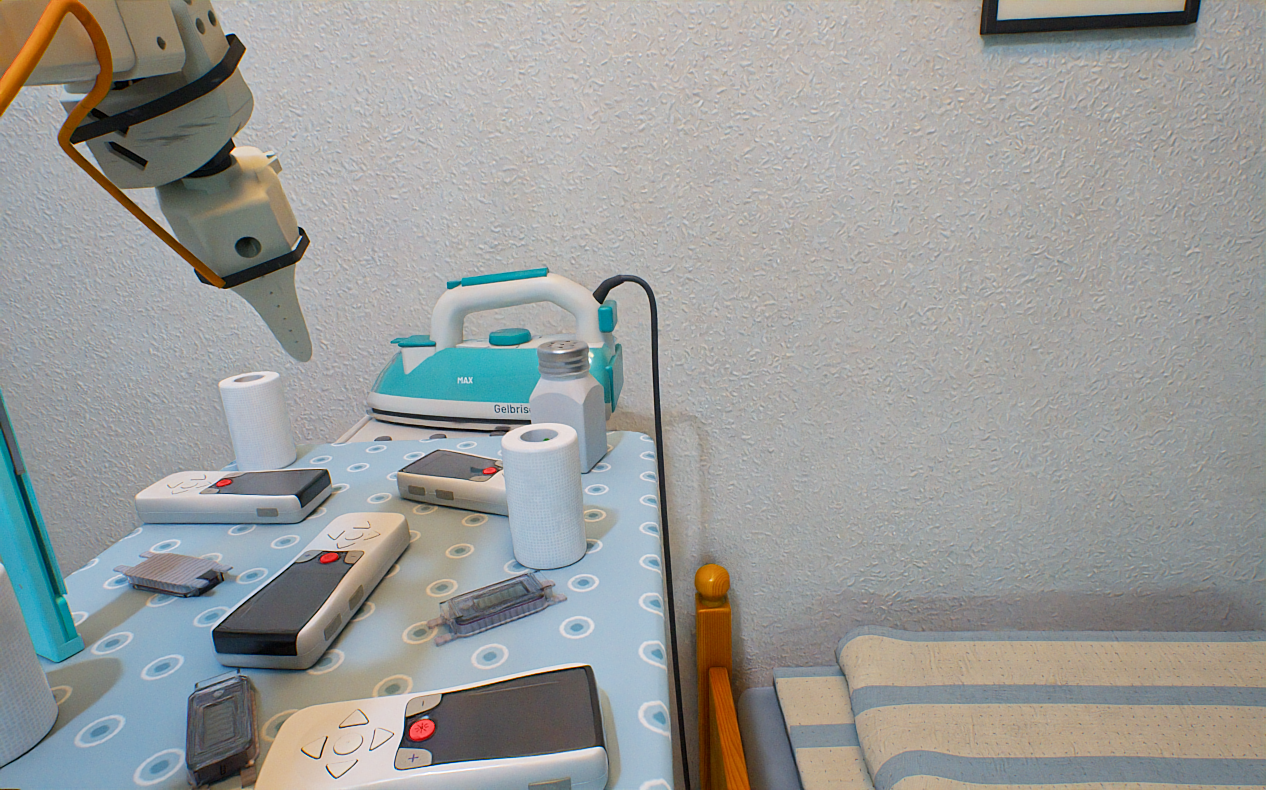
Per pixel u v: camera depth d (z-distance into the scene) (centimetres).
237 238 28.9
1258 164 78.0
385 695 30.6
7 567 33.1
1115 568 93.2
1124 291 82.4
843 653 84.0
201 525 47.5
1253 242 80.5
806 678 87.8
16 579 33.0
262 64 76.5
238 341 85.7
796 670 89.3
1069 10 73.3
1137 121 76.9
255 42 75.8
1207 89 75.9
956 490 90.2
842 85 76.3
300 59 76.3
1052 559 92.9
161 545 45.0
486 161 79.1
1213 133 77.2
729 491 90.7
